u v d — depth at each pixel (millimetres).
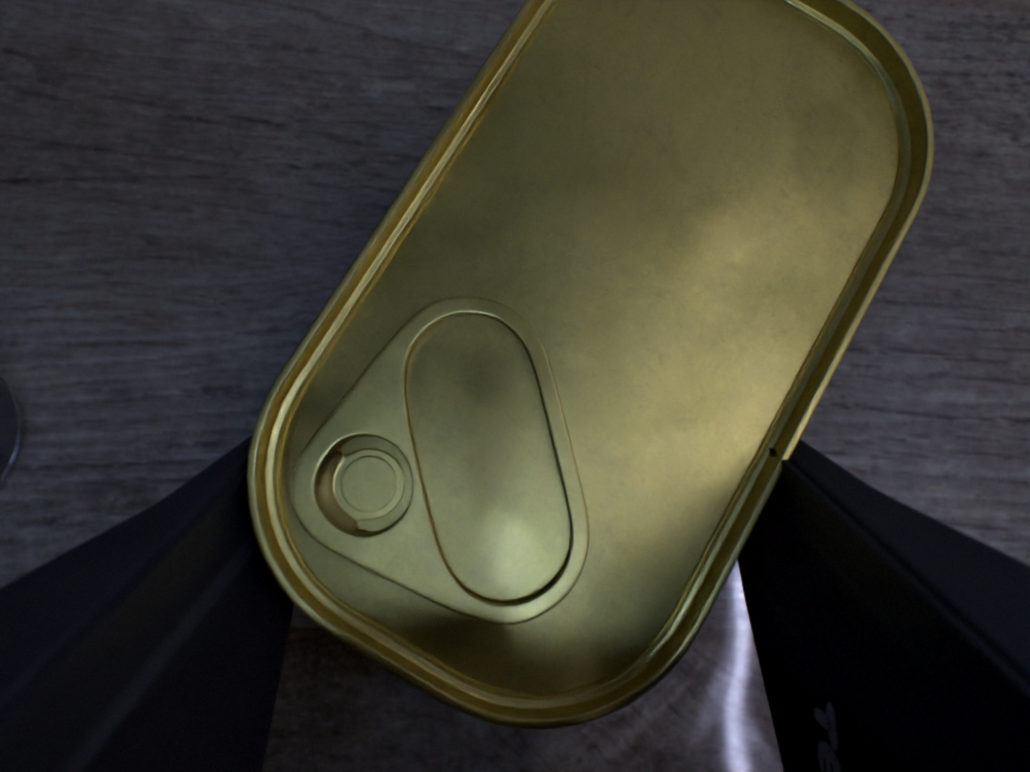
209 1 169
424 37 172
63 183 161
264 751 82
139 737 57
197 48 168
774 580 81
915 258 172
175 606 62
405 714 150
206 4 169
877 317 169
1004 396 169
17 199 160
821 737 71
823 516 69
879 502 67
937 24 181
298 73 168
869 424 166
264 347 159
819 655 71
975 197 175
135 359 157
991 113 179
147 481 153
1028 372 170
